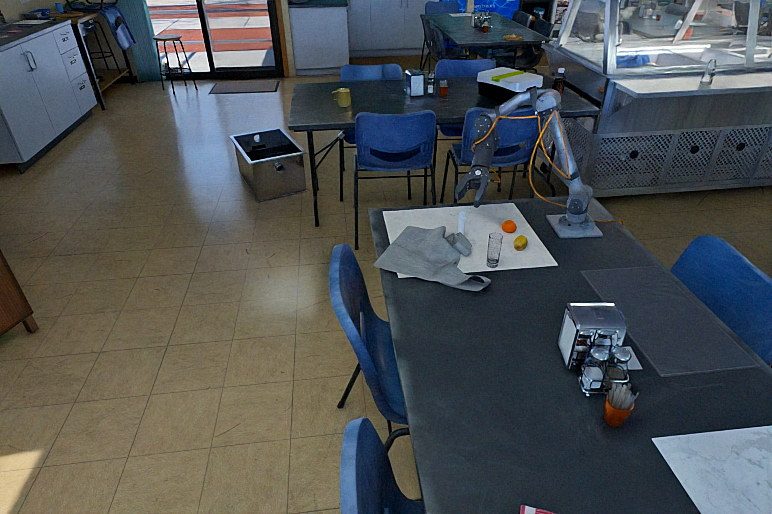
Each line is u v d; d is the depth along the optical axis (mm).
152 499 1747
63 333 2464
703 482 982
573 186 1713
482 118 1736
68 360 2310
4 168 4148
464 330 1354
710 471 1002
